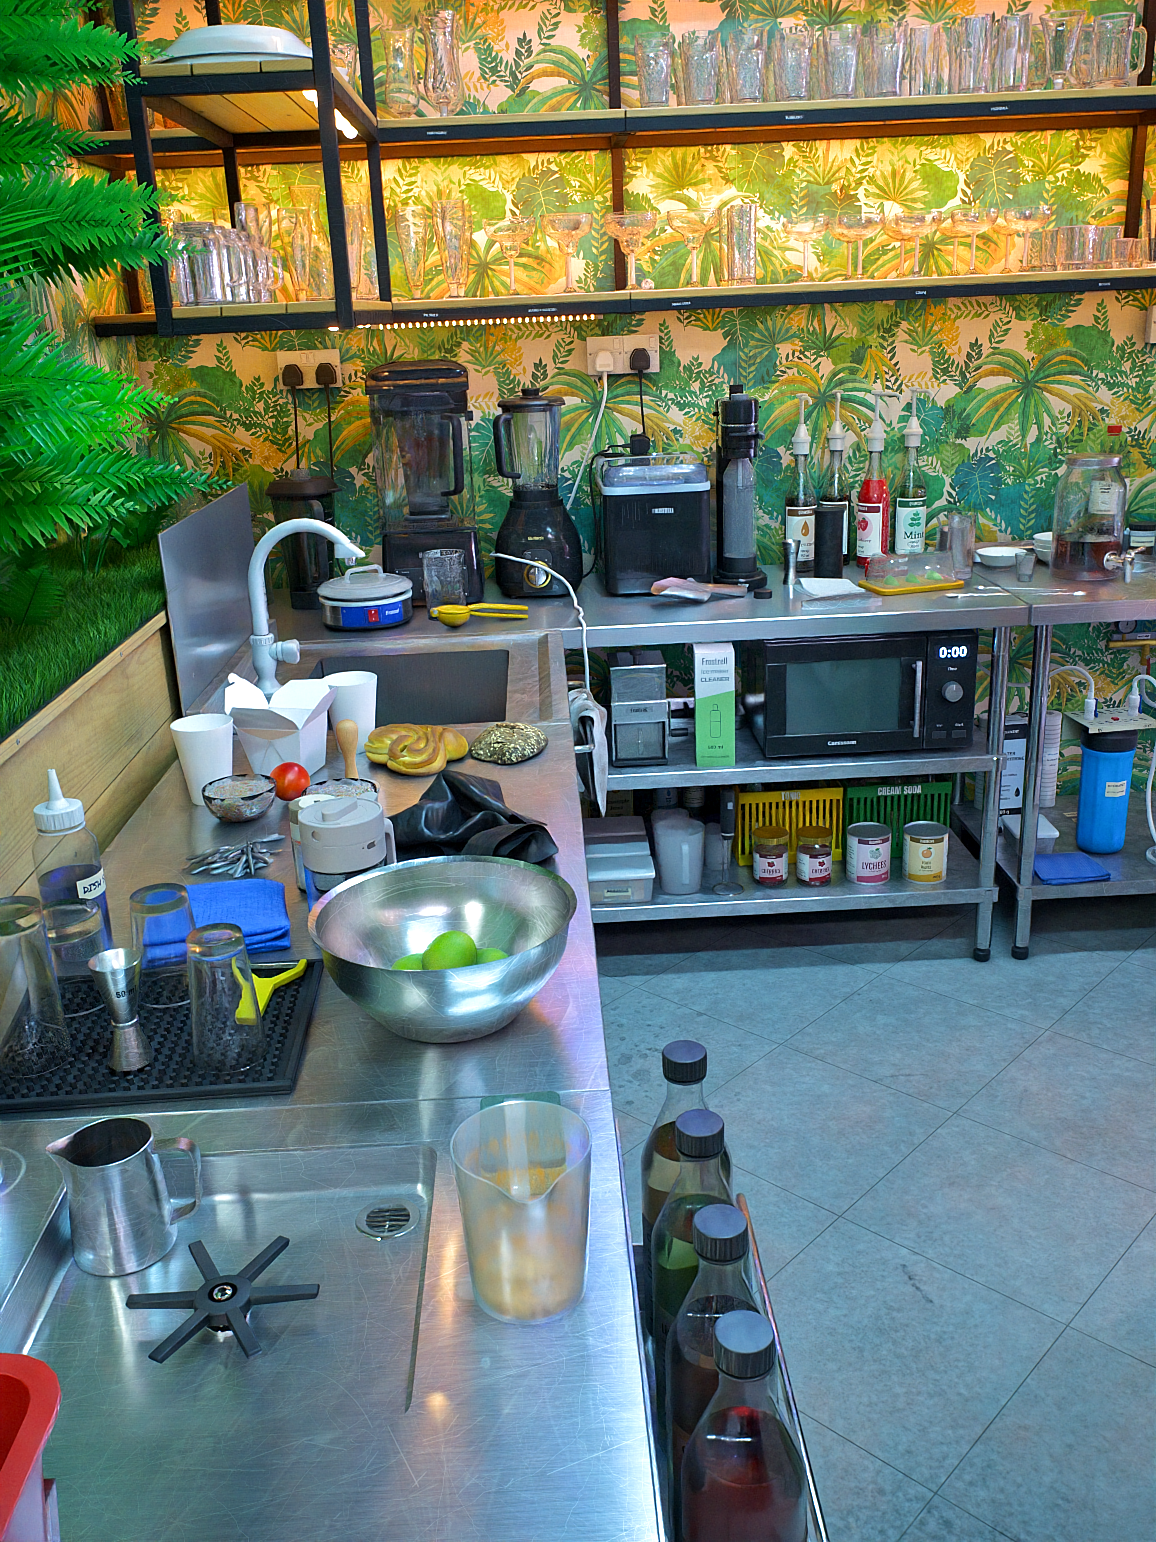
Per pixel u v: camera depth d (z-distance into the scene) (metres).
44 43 1.879
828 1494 1.756
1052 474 3.359
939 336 3.242
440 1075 1.182
